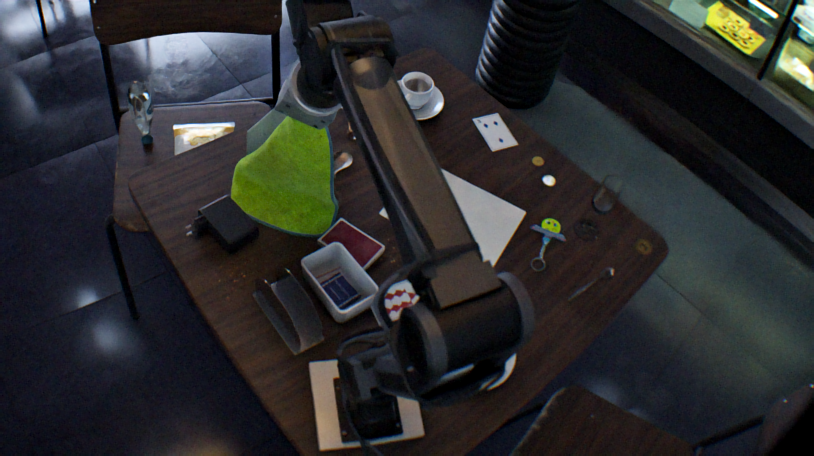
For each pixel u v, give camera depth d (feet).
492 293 1.201
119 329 4.735
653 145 6.435
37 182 6.118
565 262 2.721
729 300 4.413
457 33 8.415
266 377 2.297
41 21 8.145
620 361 4.169
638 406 3.718
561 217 2.972
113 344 4.597
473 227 2.968
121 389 4.223
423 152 1.491
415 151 1.493
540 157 3.347
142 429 3.916
